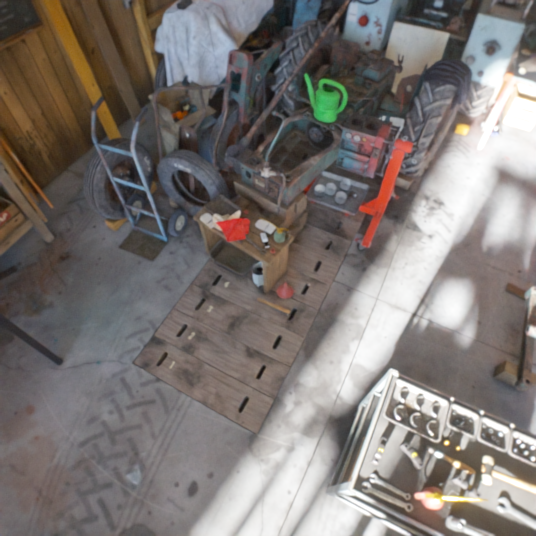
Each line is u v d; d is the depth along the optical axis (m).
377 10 3.580
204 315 2.707
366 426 1.809
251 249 2.487
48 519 1.918
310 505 1.983
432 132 2.861
